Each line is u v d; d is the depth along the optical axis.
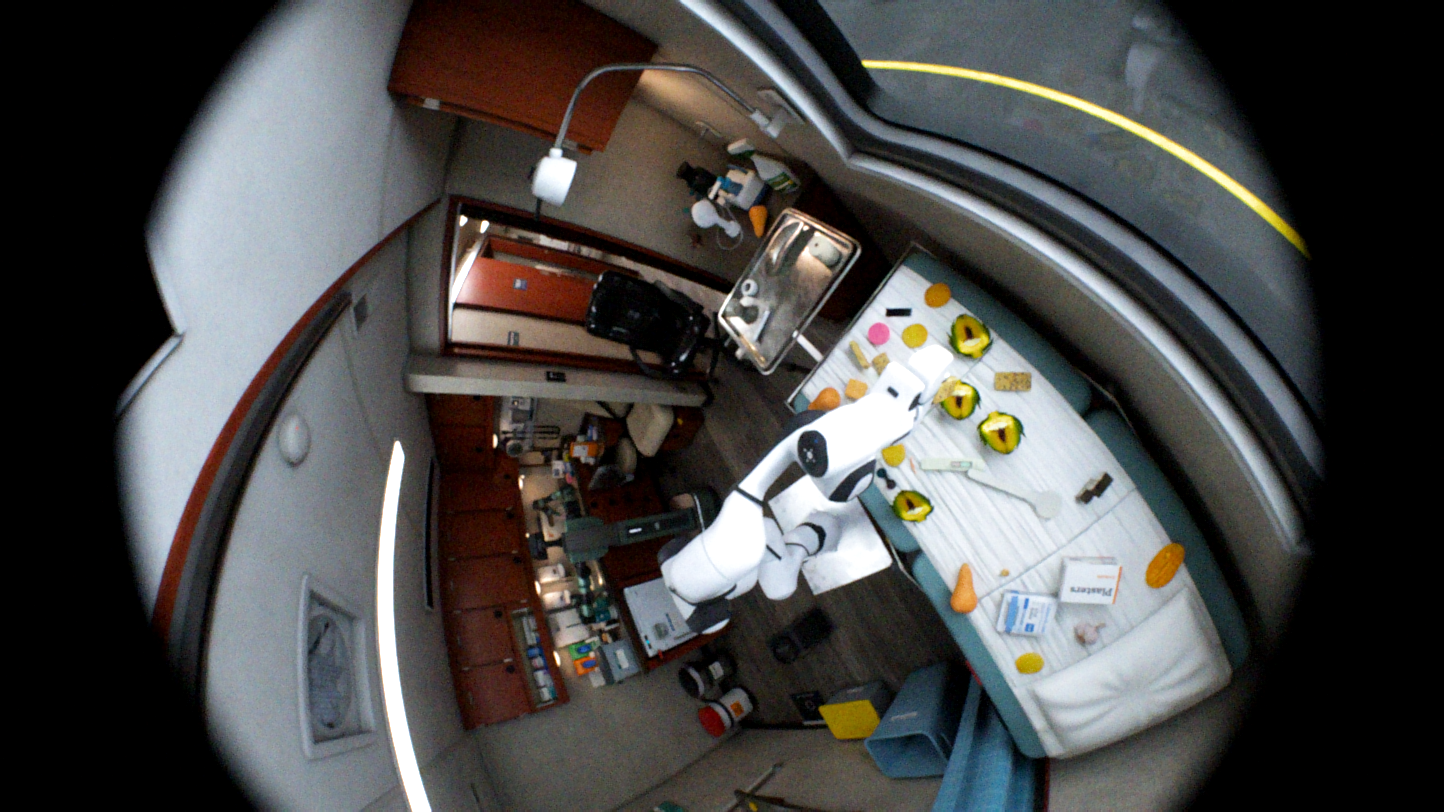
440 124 0.481
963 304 0.577
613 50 0.362
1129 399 0.317
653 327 2.169
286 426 0.263
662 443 2.567
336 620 0.349
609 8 0.267
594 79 0.399
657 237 1.429
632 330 2.103
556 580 2.239
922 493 0.654
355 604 0.442
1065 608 0.352
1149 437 0.299
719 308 2.489
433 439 1.772
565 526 1.726
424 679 0.739
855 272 1.281
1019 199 0.252
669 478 3.017
